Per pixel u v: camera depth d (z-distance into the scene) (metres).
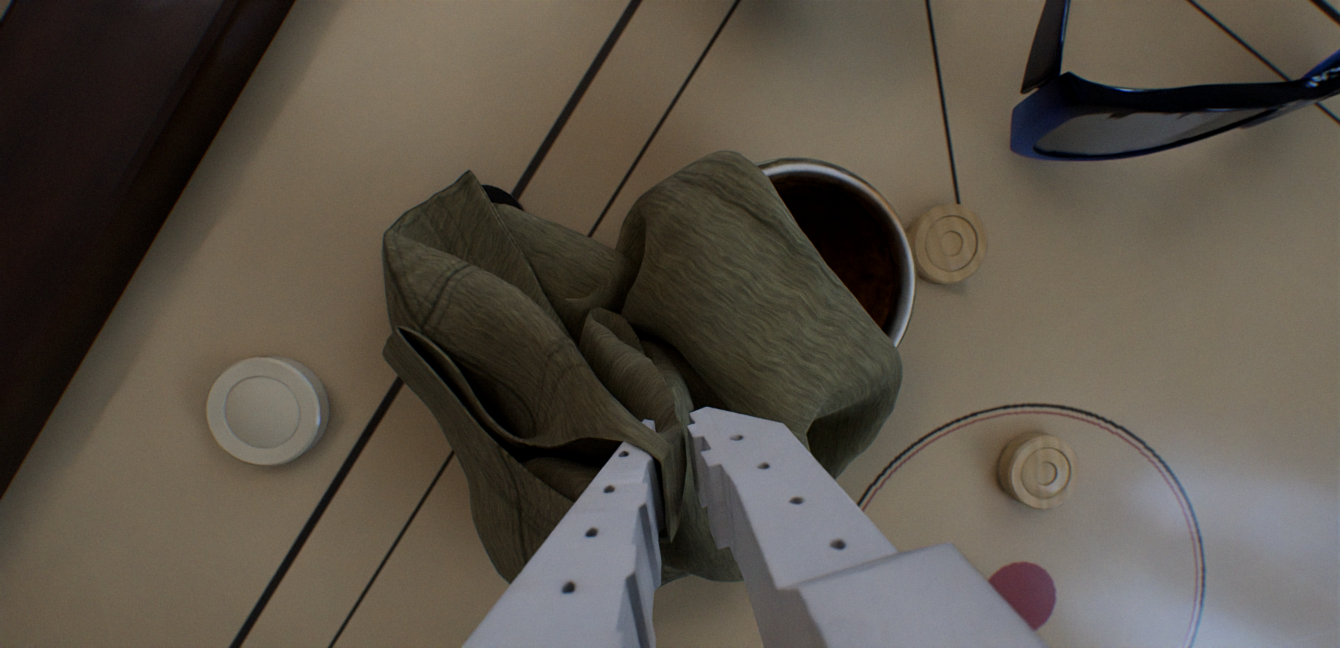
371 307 0.209
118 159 0.181
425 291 0.166
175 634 0.216
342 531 0.216
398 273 0.175
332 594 0.218
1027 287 0.224
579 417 0.122
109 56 0.178
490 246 0.194
